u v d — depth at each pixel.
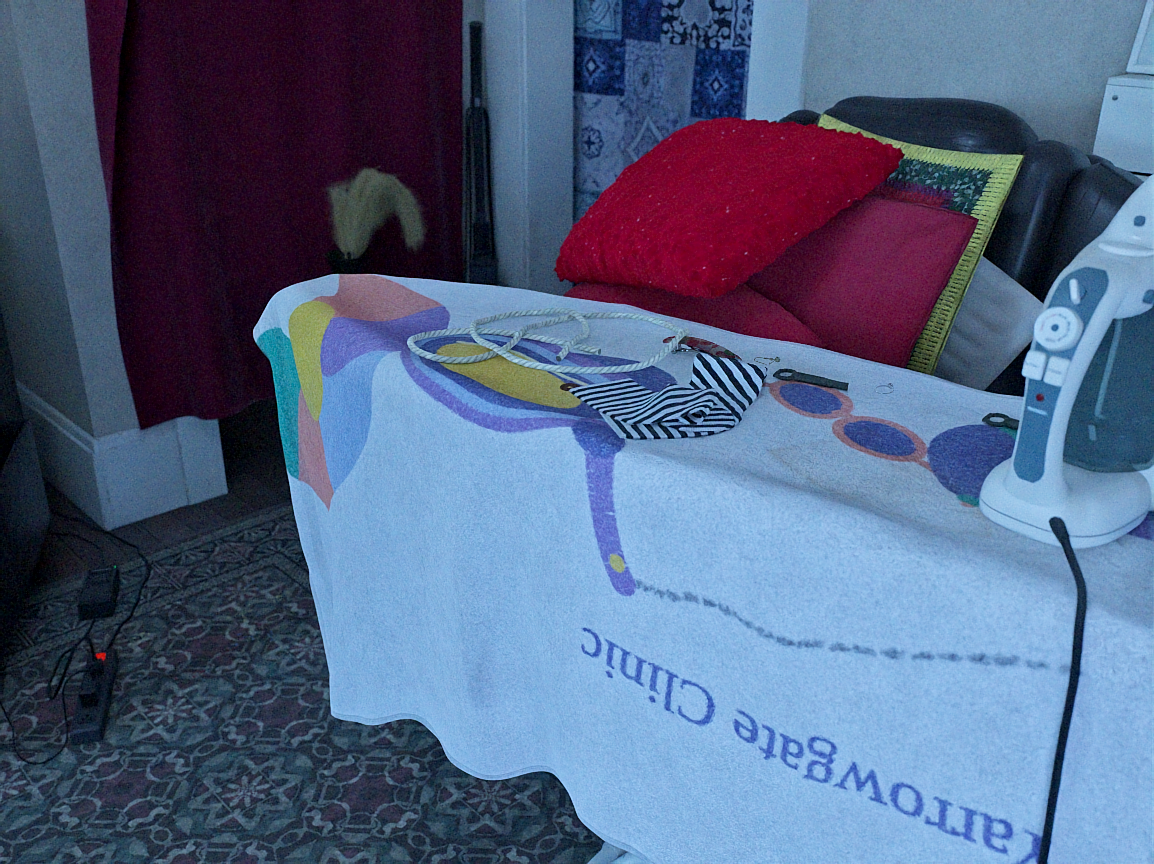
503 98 3.035
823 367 1.210
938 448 1.016
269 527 2.706
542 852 1.744
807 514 0.885
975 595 0.801
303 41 2.661
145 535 2.680
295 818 1.810
